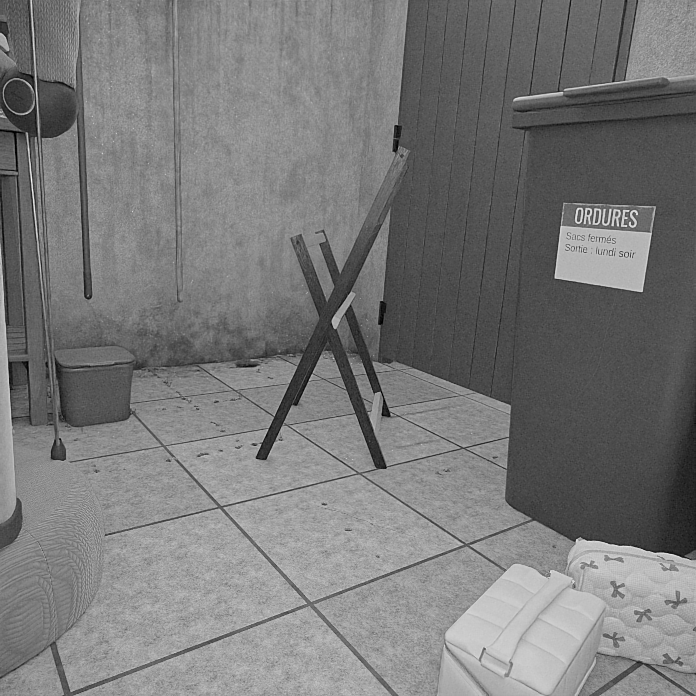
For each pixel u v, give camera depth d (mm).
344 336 2989
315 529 1321
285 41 2467
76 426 1790
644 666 980
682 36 1618
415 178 2496
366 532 1325
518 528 1390
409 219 2546
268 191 2574
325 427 1937
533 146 1308
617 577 969
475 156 2222
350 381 1603
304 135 2613
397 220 2610
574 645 842
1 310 829
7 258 2011
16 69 963
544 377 1357
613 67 1765
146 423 1859
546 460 1381
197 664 915
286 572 1159
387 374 2621
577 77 1862
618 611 976
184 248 2418
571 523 1346
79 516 1000
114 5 2081
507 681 791
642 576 964
